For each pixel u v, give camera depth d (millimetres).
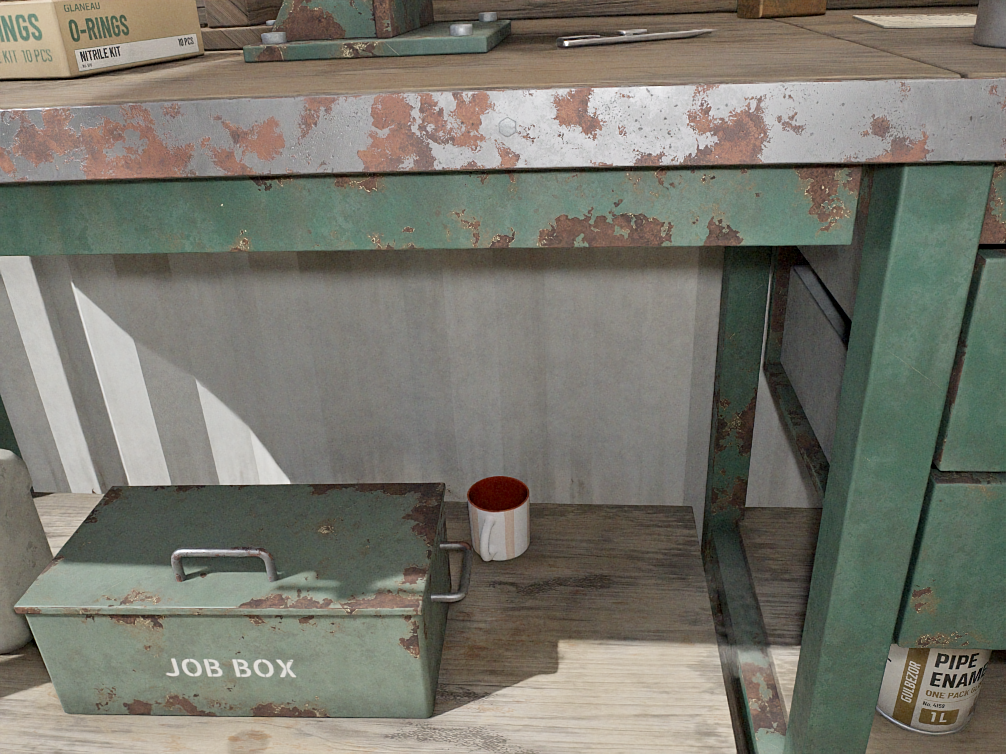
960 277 476
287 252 1156
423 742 862
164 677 877
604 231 489
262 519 958
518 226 492
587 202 482
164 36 631
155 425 1307
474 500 1144
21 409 1340
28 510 1005
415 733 873
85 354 1273
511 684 928
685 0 942
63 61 548
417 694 872
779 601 1030
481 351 1197
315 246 510
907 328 492
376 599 827
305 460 1310
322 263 1175
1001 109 398
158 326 1247
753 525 1171
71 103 444
